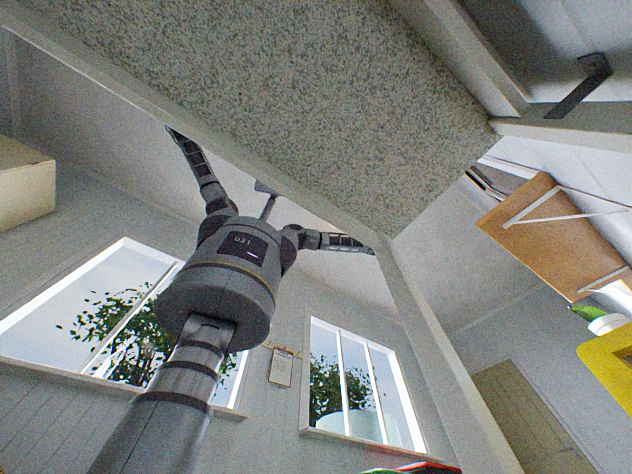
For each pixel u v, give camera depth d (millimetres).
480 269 3119
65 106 2000
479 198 2028
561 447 2446
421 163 498
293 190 460
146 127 2096
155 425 376
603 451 2221
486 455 216
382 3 354
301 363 2148
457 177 516
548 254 833
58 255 1633
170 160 2270
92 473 331
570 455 2370
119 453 343
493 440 224
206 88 419
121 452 344
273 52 389
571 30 280
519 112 374
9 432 1013
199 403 432
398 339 3458
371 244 532
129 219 2212
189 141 1050
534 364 2941
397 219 581
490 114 439
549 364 2826
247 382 1735
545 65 350
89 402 1213
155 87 418
